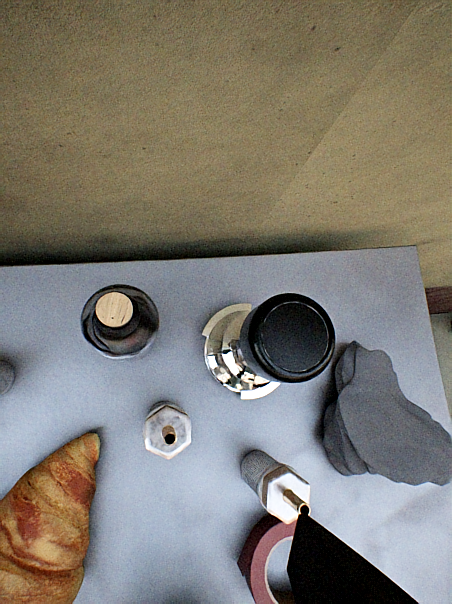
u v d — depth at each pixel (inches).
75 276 10.60
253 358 7.14
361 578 2.14
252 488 9.59
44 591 8.22
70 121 6.20
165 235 11.37
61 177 7.75
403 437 10.19
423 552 11.20
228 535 10.30
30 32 4.81
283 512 8.26
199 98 5.96
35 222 9.68
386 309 12.21
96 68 5.28
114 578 9.69
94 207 9.15
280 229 11.94
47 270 10.49
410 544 11.17
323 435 11.19
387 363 11.09
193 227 10.98
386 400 10.62
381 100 6.57
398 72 6.03
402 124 7.32
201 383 10.77
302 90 6.07
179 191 8.77
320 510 10.84
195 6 4.61
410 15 5.19
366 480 11.22
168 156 7.37
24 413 9.86
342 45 5.38
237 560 10.25
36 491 8.66
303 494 8.39
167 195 8.90
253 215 10.60
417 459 10.00
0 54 5.08
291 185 9.11
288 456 10.91
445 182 10.09
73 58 5.12
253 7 4.70
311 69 5.69
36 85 5.50
